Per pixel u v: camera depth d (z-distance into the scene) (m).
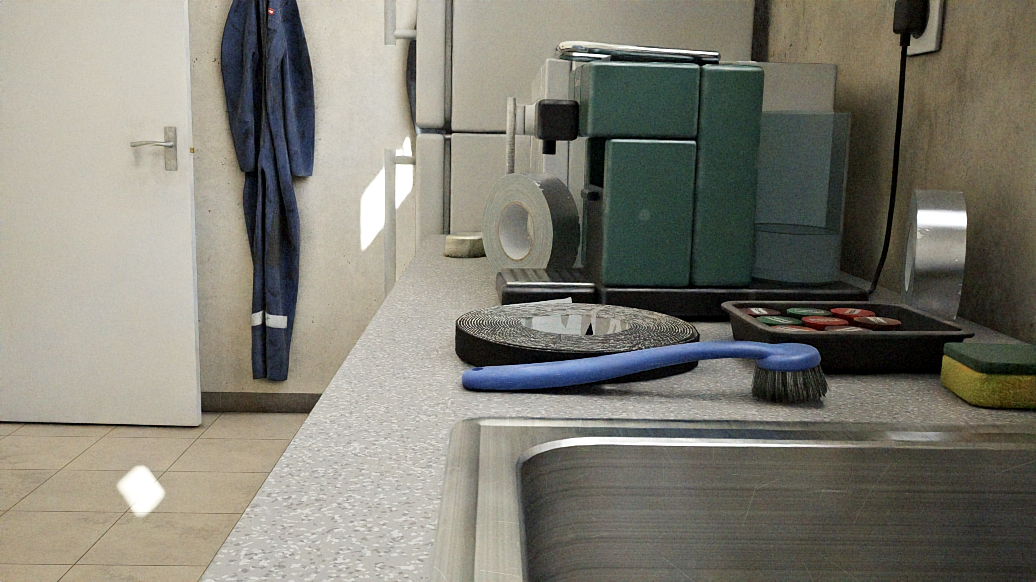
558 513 0.542
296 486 0.468
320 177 3.495
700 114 0.881
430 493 0.463
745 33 1.677
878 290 1.142
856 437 0.559
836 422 0.583
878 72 1.203
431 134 1.698
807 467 0.552
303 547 0.400
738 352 0.636
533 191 1.050
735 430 0.568
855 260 1.267
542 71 1.218
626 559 0.554
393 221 1.753
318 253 3.540
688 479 0.550
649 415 0.603
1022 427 0.582
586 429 0.563
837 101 1.345
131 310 3.358
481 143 1.697
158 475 2.952
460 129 1.693
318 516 0.432
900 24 1.062
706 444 0.549
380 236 3.536
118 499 2.755
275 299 3.439
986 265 0.932
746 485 0.552
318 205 3.511
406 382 0.669
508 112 1.278
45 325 3.370
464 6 1.657
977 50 0.957
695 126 0.881
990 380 0.633
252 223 3.478
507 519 0.428
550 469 0.537
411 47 3.350
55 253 3.328
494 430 0.557
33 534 2.506
